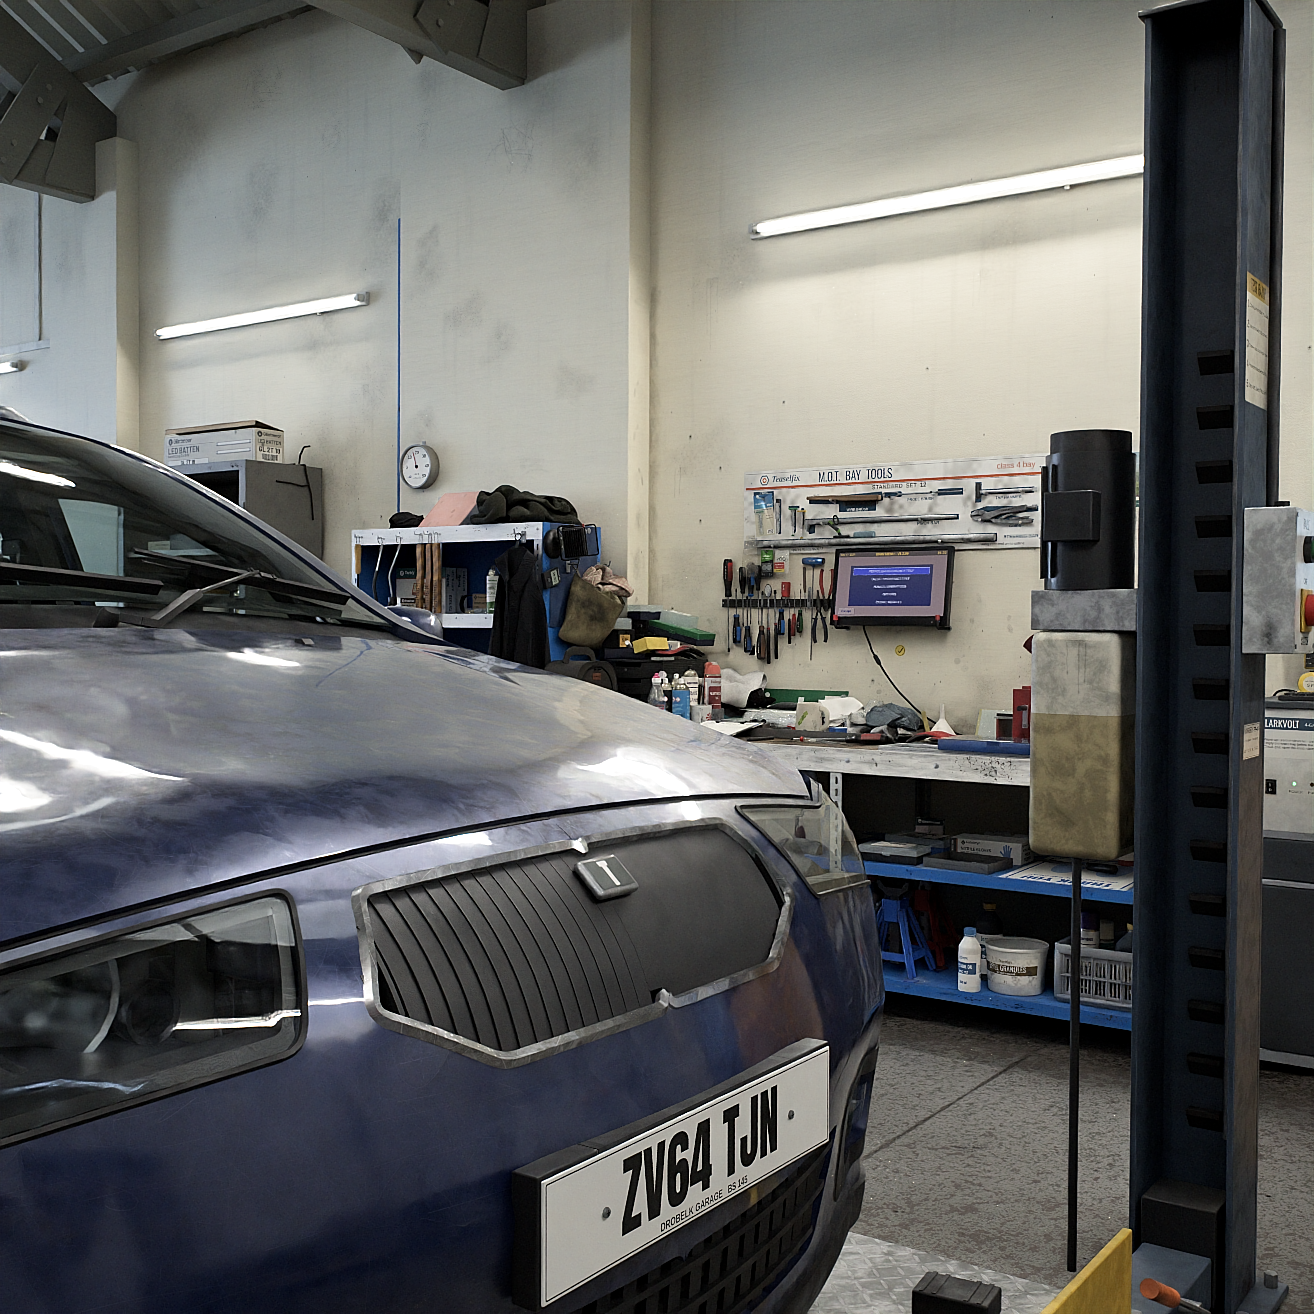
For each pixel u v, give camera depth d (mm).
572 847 1590
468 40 5787
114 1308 1088
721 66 5669
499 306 6158
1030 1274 2788
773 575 5569
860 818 5373
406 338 6471
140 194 7761
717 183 5688
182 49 7495
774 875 1857
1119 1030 4475
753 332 5604
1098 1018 4203
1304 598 2540
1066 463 2725
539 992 1422
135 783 1415
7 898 1181
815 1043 1719
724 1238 1606
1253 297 2574
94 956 1180
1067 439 2732
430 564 5744
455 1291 1272
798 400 5496
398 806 1510
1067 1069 4078
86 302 7824
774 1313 1736
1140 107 4753
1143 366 2641
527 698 2177
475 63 5834
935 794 5201
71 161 7646
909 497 5228
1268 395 2644
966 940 4451
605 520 5855
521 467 6102
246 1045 1205
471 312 6249
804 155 5466
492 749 1796
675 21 5789
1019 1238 2951
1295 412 4497
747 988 1671
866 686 5351
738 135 5630
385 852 1426
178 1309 1113
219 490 7389
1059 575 2739
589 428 5894
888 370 5282
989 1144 3485
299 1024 1236
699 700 5638
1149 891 2707
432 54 5744
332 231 6926
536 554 5453
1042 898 4981
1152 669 2697
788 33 5497
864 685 5356
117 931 1196
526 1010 1402
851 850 4891
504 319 6144
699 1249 1571
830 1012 1849
